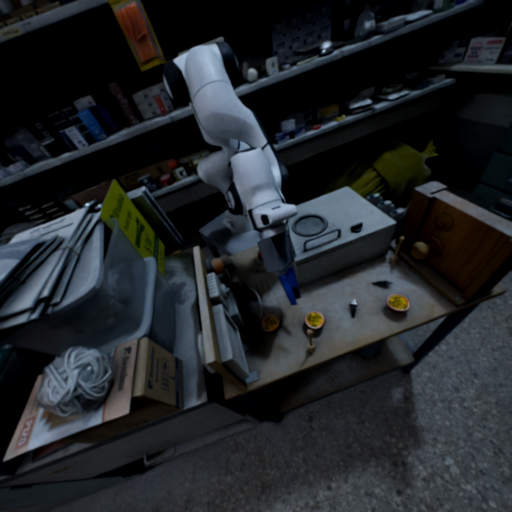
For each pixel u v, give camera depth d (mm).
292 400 988
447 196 523
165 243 1080
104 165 1410
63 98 1199
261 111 1562
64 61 1163
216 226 1233
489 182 1435
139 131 1155
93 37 1134
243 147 877
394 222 623
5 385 557
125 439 586
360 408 1069
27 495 717
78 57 1166
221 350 430
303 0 1243
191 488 1030
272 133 1547
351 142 1903
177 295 772
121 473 935
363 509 861
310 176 2024
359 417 1048
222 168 886
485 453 877
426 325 1240
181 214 1941
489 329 1152
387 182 1657
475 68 1273
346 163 2031
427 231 593
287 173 552
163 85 1182
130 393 401
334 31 1370
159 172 1475
